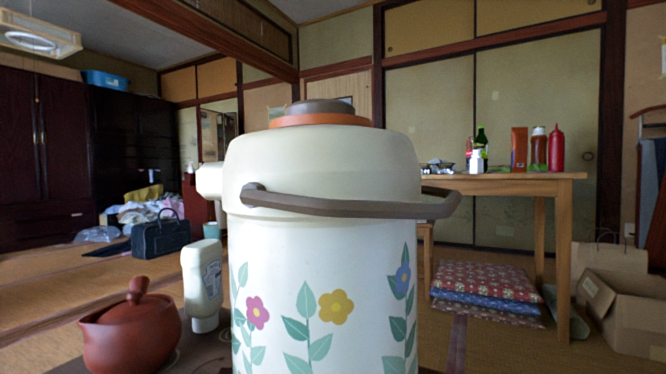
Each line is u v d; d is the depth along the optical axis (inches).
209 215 115.15
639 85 76.45
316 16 119.66
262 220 7.73
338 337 7.53
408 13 105.56
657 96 74.96
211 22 84.56
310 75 123.92
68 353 44.88
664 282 46.85
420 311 55.94
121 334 13.21
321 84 122.72
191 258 17.15
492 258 88.06
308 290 7.46
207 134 130.55
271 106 136.09
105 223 129.33
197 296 17.39
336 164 7.22
